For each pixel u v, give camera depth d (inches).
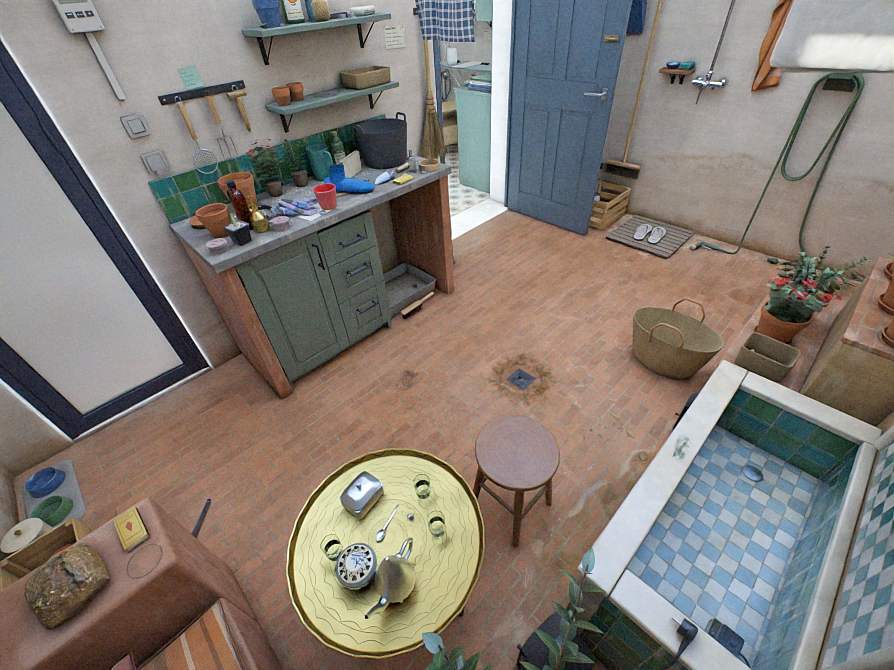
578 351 93.07
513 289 112.63
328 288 83.07
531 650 44.63
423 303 110.26
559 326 99.92
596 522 64.37
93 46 59.20
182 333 87.52
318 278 80.27
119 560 41.60
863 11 41.29
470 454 74.81
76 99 60.80
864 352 51.92
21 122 58.26
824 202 103.31
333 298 85.13
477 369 90.73
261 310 74.61
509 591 57.94
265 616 57.42
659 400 81.40
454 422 80.36
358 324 93.99
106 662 40.79
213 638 43.01
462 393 85.80
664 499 46.10
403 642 41.31
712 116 111.07
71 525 62.61
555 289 111.46
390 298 109.84
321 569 46.94
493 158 147.58
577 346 94.31
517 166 137.58
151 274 78.34
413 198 101.58
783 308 64.96
